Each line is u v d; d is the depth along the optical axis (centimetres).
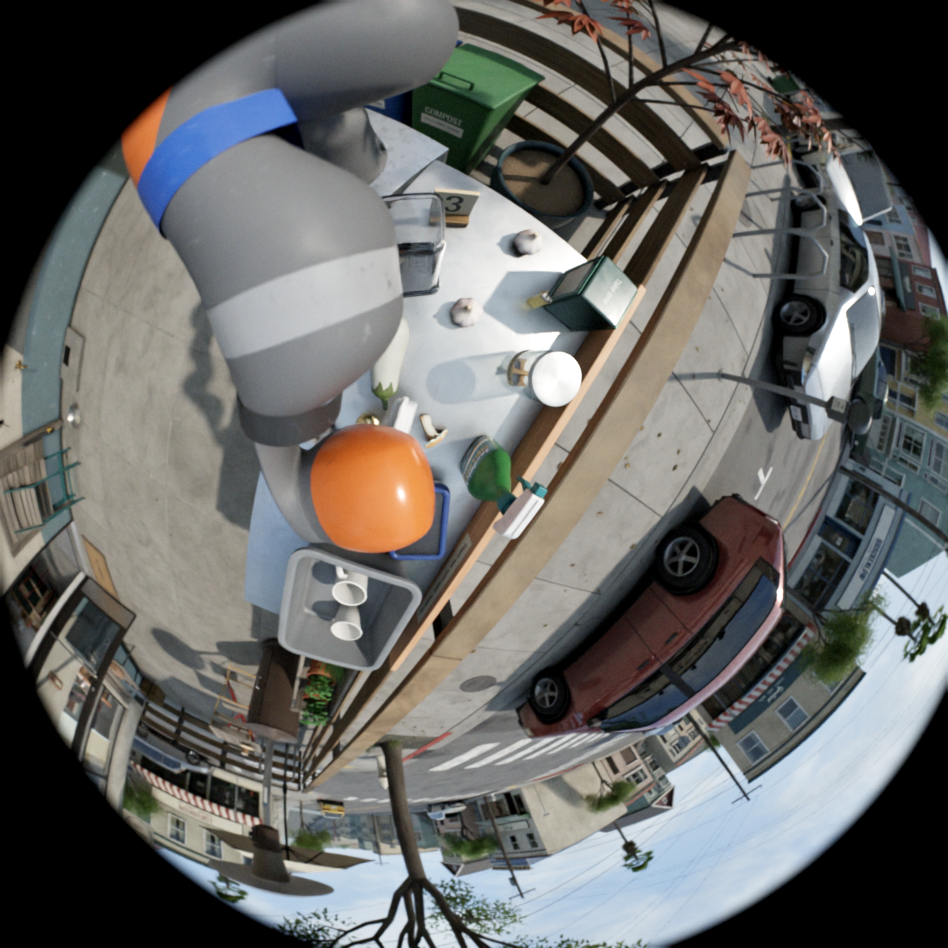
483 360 54.0
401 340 42.8
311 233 8.2
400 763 279.8
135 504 94.7
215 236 5.6
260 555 56.4
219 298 8.0
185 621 138.6
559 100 43.4
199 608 139.3
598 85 28.5
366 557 56.2
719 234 42.9
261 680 132.9
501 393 57.8
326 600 66.4
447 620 87.0
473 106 37.6
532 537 63.2
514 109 47.3
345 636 62.7
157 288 58.4
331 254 9.5
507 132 79.3
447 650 73.5
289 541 57.4
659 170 61.1
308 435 17.3
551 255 47.8
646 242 65.4
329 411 18.4
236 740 127.3
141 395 77.6
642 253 65.5
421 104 38.3
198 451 106.2
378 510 20.8
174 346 79.0
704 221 41.8
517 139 82.6
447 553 70.3
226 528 127.6
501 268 47.0
